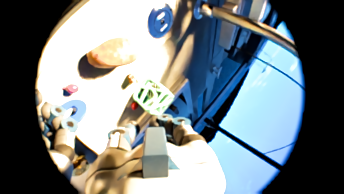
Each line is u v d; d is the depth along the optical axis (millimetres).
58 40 160
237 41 1028
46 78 174
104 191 61
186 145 97
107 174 70
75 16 161
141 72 352
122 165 73
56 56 171
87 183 68
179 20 339
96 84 263
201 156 85
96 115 316
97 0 170
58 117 127
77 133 220
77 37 181
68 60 190
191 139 106
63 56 180
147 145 65
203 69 748
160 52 362
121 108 380
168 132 145
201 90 1032
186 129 122
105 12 191
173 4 288
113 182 64
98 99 292
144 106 350
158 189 56
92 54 193
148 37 297
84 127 224
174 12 307
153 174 60
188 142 99
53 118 125
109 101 324
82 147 341
